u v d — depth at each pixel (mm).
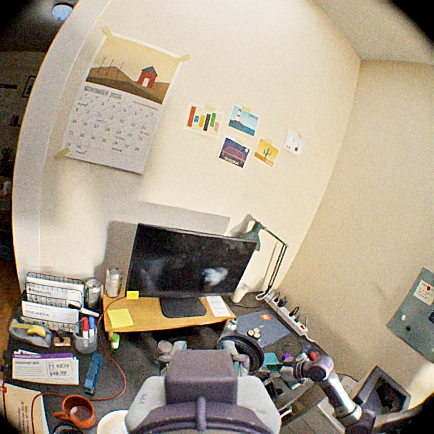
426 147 620
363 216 970
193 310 773
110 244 719
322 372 415
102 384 414
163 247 639
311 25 662
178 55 541
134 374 497
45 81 381
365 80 918
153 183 706
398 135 773
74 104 472
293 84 783
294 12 595
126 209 697
